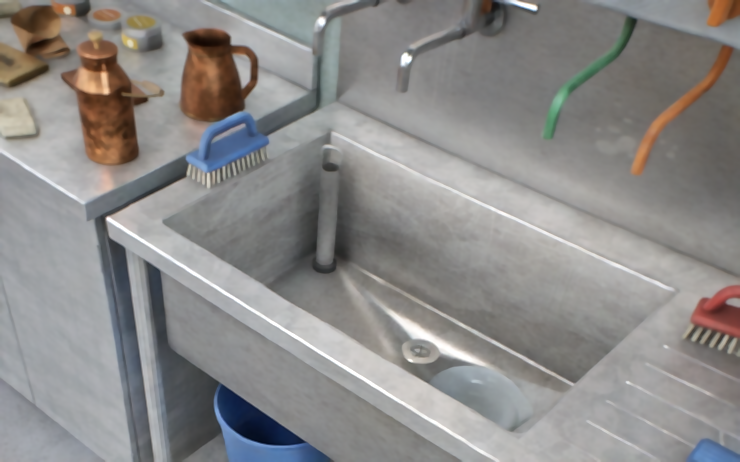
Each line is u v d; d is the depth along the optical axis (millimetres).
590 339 1607
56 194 1621
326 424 1508
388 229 1802
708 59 1338
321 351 1328
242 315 1416
